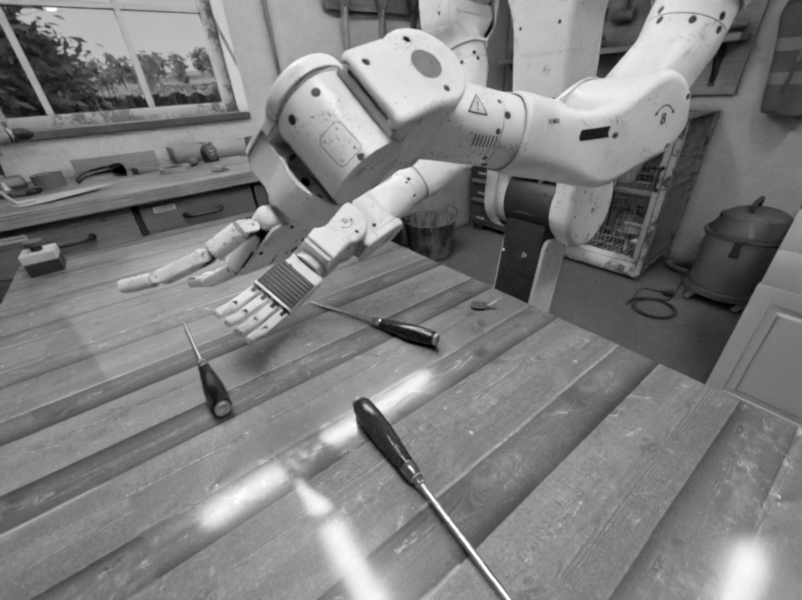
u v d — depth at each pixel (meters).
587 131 0.376
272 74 1.872
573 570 0.294
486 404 0.450
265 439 0.425
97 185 1.317
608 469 0.367
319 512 0.348
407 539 0.322
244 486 0.375
